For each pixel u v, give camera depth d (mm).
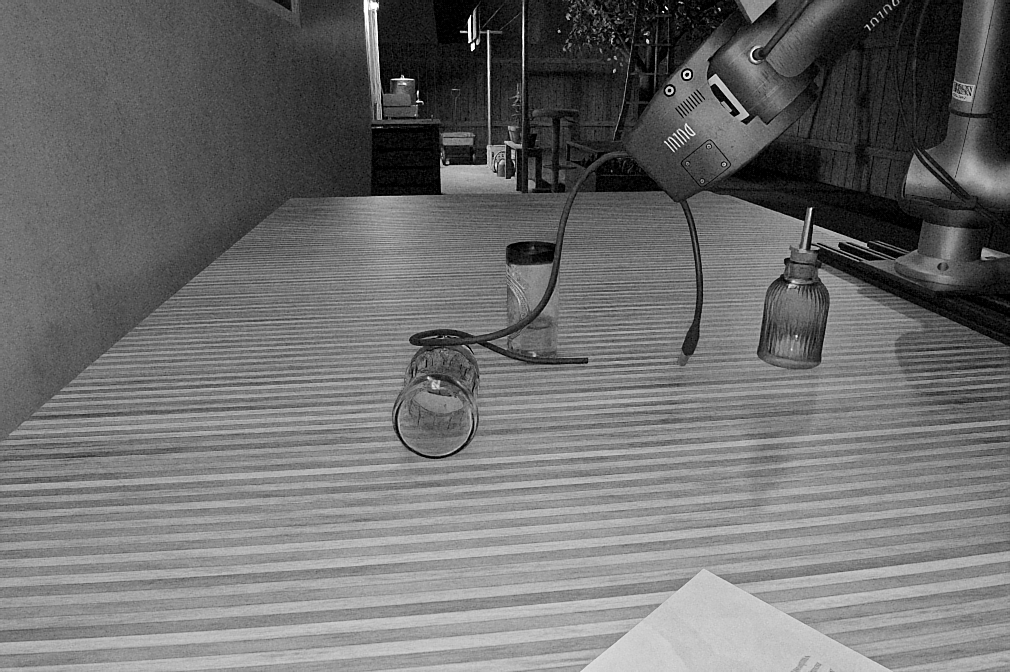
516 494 384
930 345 608
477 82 11999
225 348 600
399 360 574
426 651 274
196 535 345
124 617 289
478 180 7517
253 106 1312
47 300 576
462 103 12095
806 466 411
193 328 651
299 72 1808
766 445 436
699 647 275
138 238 770
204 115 1016
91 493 380
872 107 6998
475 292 767
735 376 542
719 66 440
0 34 514
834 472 404
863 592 305
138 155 775
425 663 268
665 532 350
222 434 449
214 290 776
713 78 448
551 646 277
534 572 321
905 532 347
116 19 722
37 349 558
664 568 323
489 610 297
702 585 311
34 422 462
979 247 714
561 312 698
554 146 4889
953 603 296
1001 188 670
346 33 2942
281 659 269
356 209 1306
